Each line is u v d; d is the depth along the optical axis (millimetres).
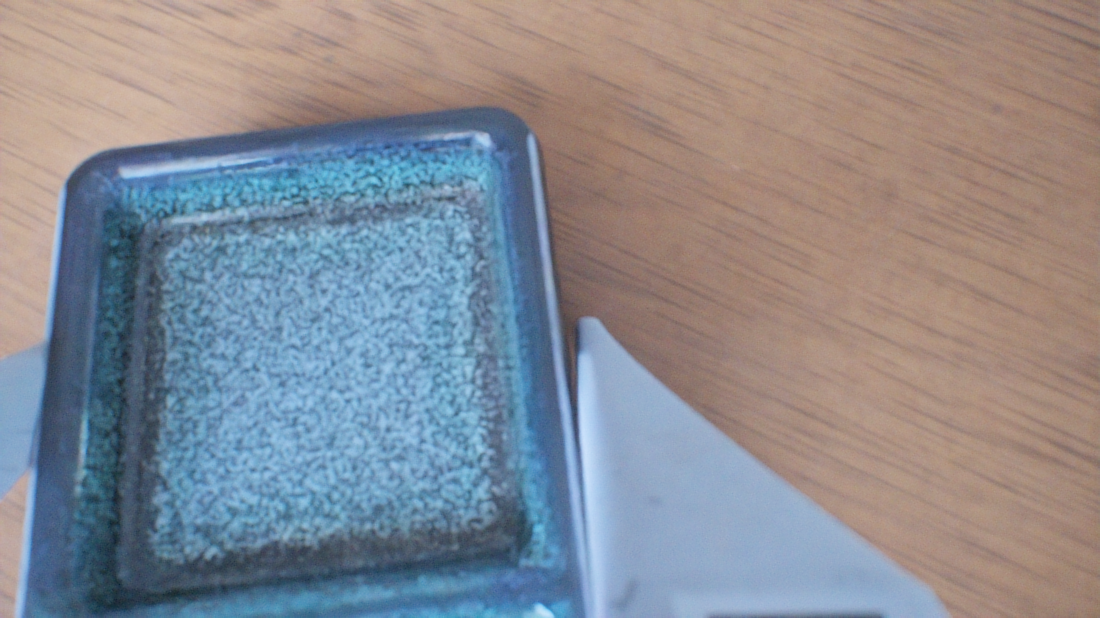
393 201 137
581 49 161
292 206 136
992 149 151
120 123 157
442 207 136
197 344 129
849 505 129
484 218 135
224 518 119
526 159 127
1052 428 133
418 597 107
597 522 82
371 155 130
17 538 131
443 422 123
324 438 123
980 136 152
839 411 135
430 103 157
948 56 158
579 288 143
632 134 154
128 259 131
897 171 150
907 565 126
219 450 123
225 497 120
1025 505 129
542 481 110
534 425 113
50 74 162
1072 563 125
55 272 122
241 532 118
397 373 126
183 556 117
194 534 118
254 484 121
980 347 138
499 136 129
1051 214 146
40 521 109
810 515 74
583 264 145
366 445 122
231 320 130
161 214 135
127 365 126
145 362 128
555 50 161
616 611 67
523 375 116
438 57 161
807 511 75
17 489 133
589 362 113
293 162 129
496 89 158
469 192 137
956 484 130
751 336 139
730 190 149
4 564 129
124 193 130
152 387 126
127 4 167
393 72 160
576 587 105
